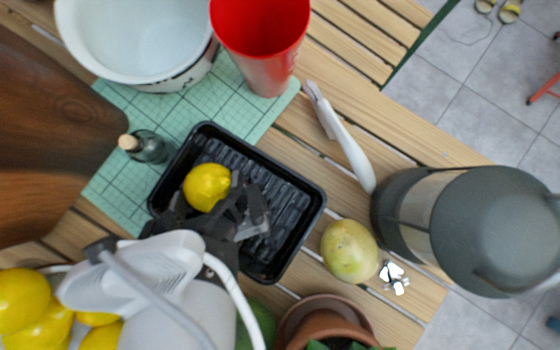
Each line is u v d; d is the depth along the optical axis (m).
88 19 0.330
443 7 0.621
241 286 0.397
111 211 0.399
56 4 0.294
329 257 0.347
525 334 1.097
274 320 0.357
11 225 0.314
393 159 0.404
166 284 0.180
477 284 0.234
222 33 0.285
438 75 1.141
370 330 0.369
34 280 0.284
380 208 0.360
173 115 0.405
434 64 1.142
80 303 0.182
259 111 0.405
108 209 0.399
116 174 0.401
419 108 1.135
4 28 0.333
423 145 0.405
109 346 0.343
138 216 0.399
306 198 0.399
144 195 0.400
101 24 0.350
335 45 0.687
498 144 1.129
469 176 0.243
